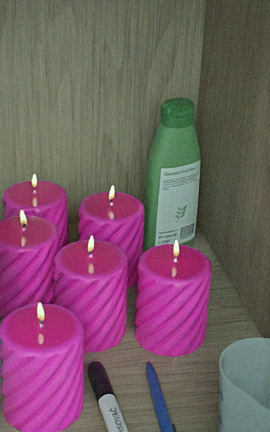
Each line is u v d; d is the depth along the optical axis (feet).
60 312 2.185
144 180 3.248
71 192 3.197
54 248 2.551
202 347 2.536
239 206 2.719
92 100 3.017
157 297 2.392
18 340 2.069
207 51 2.948
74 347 2.084
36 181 2.781
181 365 2.453
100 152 3.136
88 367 2.363
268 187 2.443
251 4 2.474
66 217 2.855
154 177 2.819
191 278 2.370
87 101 3.014
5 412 2.204
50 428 2.155
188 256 2.473
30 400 2.108
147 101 3.072
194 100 3.117
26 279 2.523
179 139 2.764
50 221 2.754
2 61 2.860
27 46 2.853
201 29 2.974
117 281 2.393
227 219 2.857
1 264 2.511
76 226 3.184
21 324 2.127
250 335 2.603
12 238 2.521
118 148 3.146
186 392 2.345
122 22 2.890
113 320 2.456
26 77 2.911
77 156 3.122
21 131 3.014
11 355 2.058
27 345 2.053
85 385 2.352
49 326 2.125
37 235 2.545
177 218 2.919
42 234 2.553
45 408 2.120
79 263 2.410
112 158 3.162
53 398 2.114
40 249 2.495
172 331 2.435
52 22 2.831
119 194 2.824
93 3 2.830
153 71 3.015
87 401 2.291
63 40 2.873
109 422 2.160
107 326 2.453
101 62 2.949
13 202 2.737
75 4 2.817
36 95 2.955
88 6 2.831
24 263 2.492
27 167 3.096
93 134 3.090
